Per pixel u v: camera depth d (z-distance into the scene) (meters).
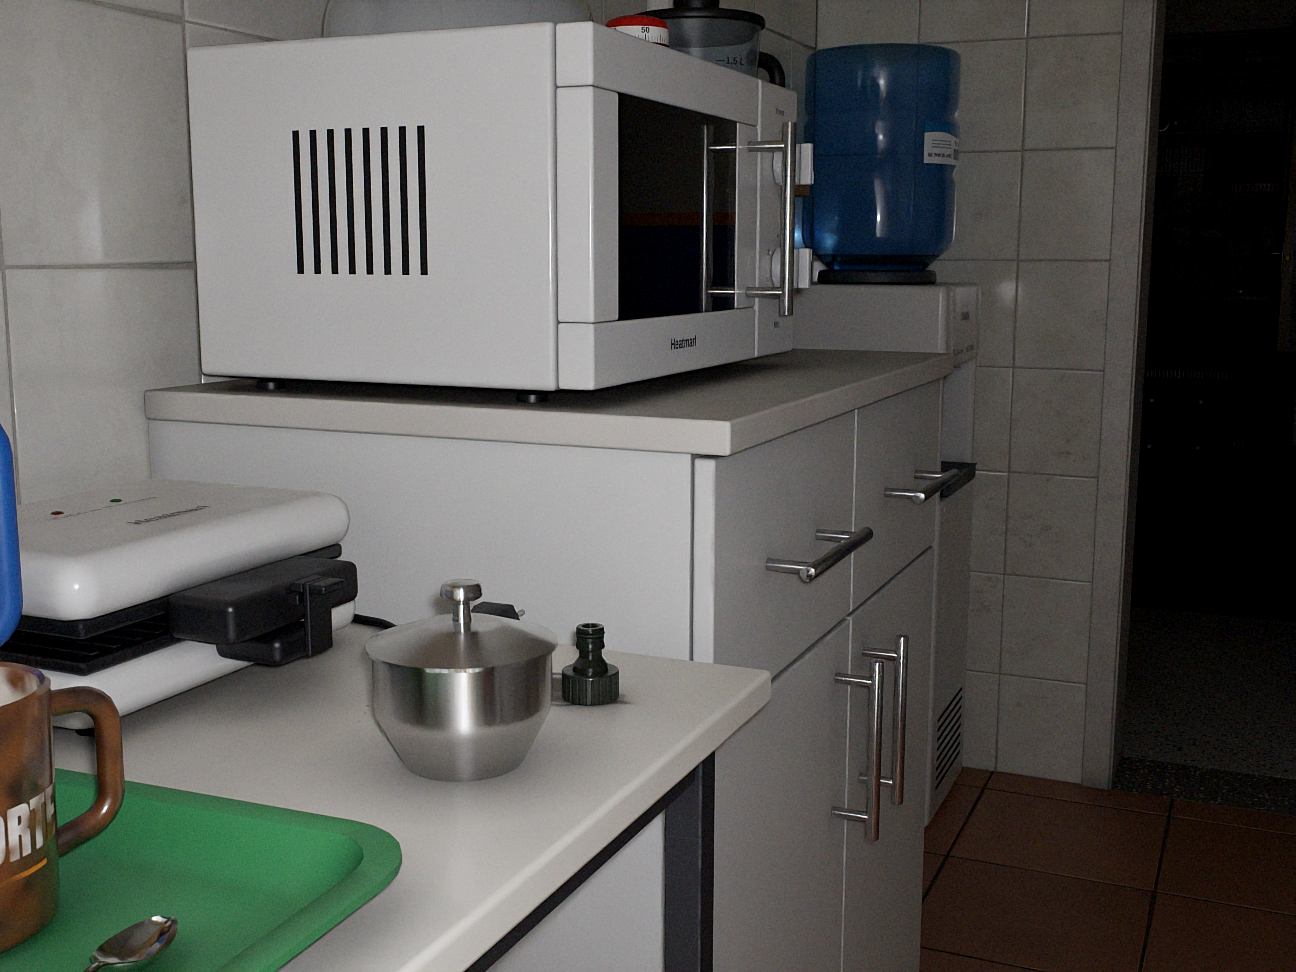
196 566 0.804
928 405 1.551
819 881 1.269
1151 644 3.687
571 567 1.009
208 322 1.128
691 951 0.885
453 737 0.681
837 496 1.239
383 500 1.066
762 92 1.279
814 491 1.174
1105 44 2.502
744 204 1.255
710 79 1.161
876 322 2.360
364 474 1.070
